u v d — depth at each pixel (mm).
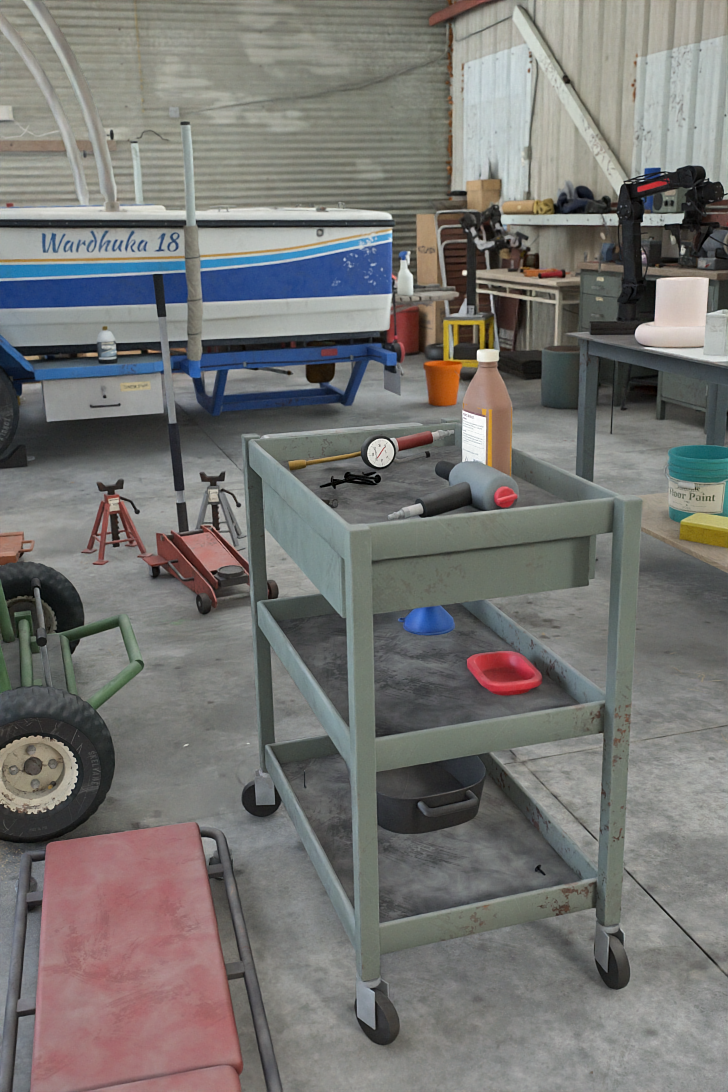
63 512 5036
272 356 6577
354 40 10143
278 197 10328
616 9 7684
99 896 2003
